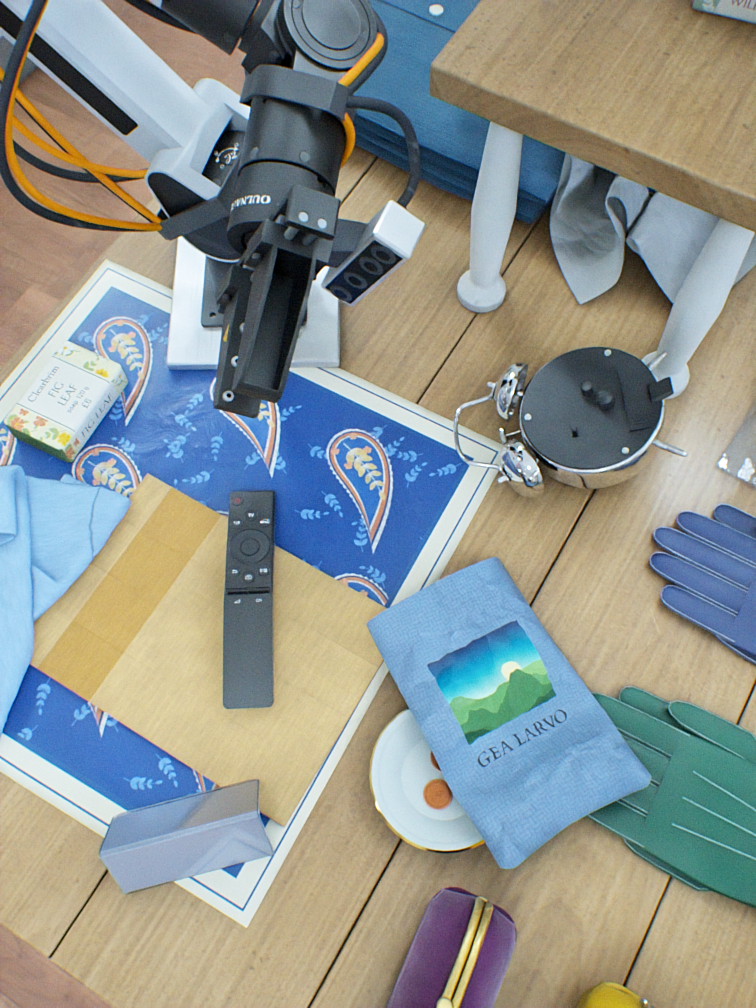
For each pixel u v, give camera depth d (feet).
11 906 2.017
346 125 1.753
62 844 2.068
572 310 2.639
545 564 2.324
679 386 2.487
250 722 2.158
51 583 2.249
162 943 1.983
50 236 6.044
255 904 2.010
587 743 2.048
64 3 1.932
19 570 2.255
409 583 2.308
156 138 2.081
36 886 2.033
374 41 1.776
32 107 2.009
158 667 2.215
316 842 2.062
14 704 2.198
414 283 2.686
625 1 1.969
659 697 2.173
